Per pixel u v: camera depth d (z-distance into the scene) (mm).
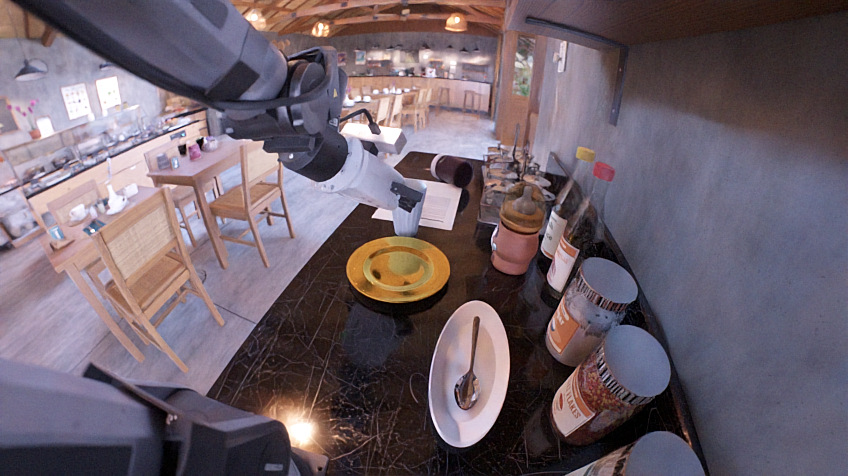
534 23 379
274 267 1772
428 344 334
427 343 335
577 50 618
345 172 294
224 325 1301
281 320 345
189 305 1367
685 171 228
